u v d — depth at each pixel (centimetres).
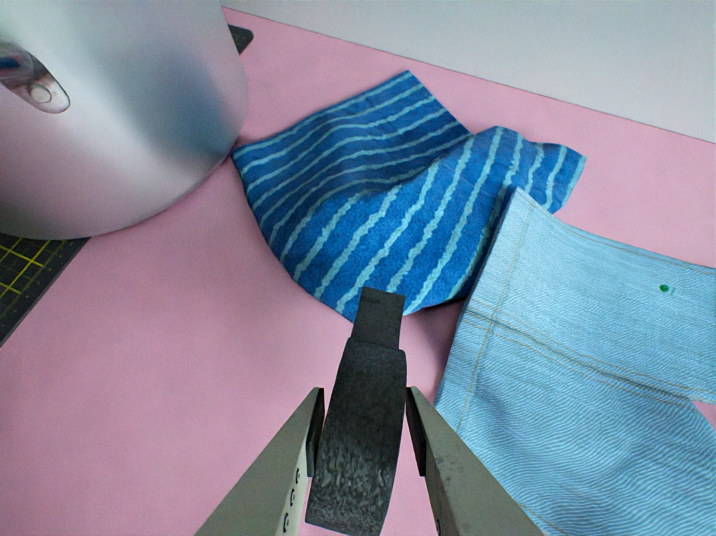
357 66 33.5
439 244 21.6
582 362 20.5
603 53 26.0
